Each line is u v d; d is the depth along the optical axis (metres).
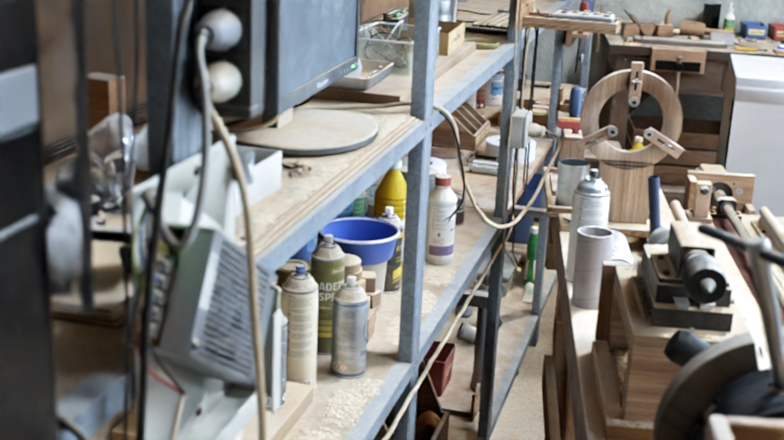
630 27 5.486
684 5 5.768
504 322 4.064
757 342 2.236
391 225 2.416
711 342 1.648
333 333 2.083
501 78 4.388
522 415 3.657
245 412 1.179
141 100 1.898
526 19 2.866
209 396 1.195
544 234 4.043
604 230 2.189
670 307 1.678
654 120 5.827
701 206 2.952
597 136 2.580
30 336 0.805
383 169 1.789
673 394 1.134
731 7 5.647
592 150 2.601
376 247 2.317
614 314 1.929
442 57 2.535
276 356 1.221
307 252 2.313
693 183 3.056
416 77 2.006
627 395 1.685
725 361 1.119
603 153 2.601
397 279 2.501
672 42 5.296
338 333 2.071
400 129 1.921
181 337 1.005
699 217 2.963
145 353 0.963
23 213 0.777
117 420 1.846
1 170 0.746
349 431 1.904
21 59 0.753
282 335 1.869
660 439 1.150
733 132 3.278
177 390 1.005
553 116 3.917
